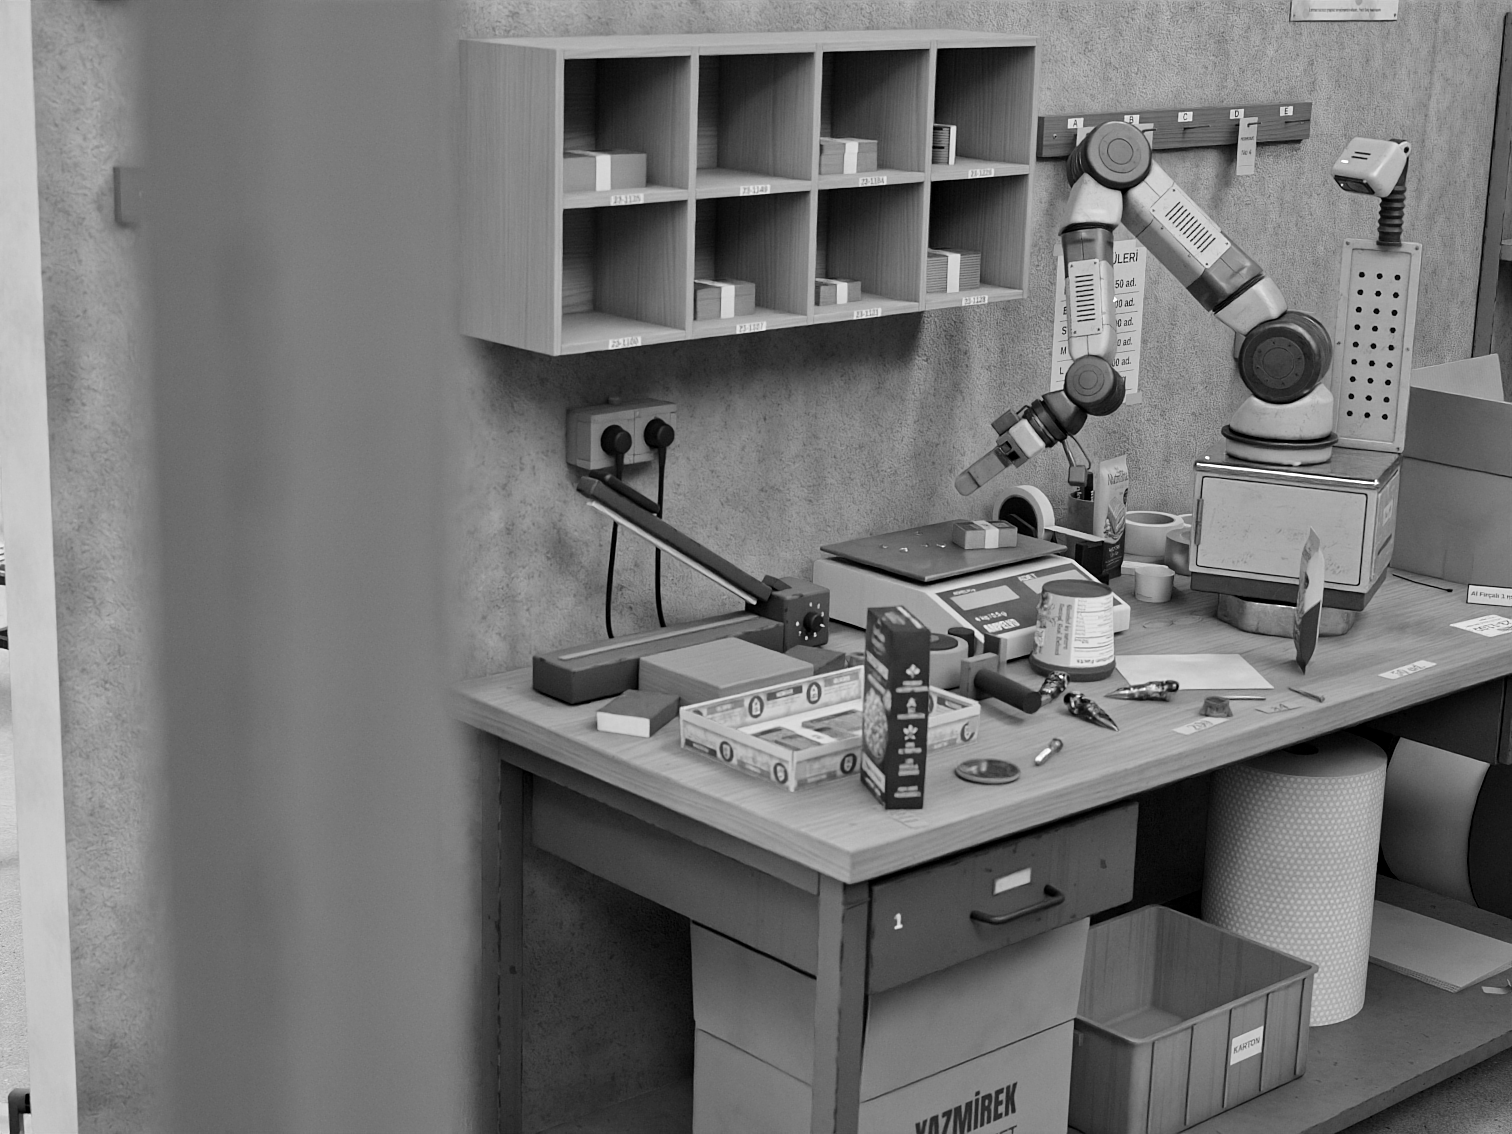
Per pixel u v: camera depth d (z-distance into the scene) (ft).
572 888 11.677
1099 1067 11.611
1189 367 13.896
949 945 9.829
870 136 11.566
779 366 11.865
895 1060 10.432
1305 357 11.766
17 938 15.239
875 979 9.582
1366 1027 12.957
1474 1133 13.308
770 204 11.119
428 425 1.140
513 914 11.103
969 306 12.636
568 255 10.890
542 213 10.091
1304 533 11.804
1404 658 11.704
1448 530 13.021
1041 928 10.189
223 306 1.085
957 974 10.542
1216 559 11.989
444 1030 1.219
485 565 10.958
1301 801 12.644
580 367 11.081
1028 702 10.572
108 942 10.093
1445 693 11.623
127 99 1.118
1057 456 13.316
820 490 12.210
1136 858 14.496
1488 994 13.391
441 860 1.196
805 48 10.730
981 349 12.759
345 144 1.081
